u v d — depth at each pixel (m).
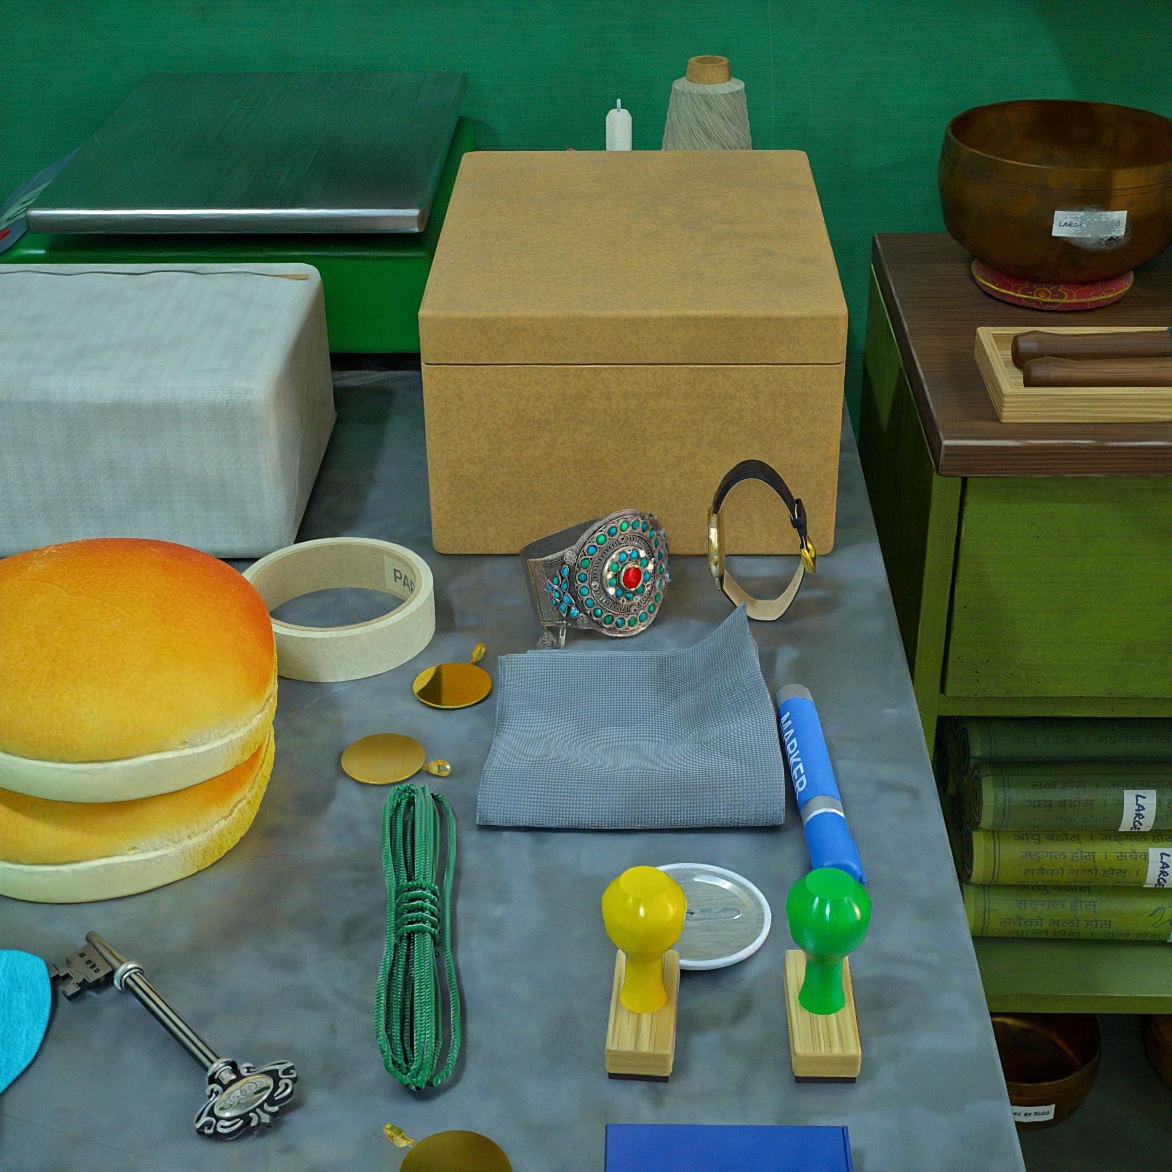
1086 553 1.096
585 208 0.955
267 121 1.172
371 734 0.767
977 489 1.076
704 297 0.844
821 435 0.858
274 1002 0.628
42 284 0.952
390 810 0.702
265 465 0.865
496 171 1.011
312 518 0.934
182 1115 0.584
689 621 0.842
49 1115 0.585
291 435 0.896
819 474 0.869
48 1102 0.590
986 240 1.184
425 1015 0.603
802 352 0.837
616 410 0.854
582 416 0.857
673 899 0.579
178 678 0.659
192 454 0.861
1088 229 1.144
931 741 1.173
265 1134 0.577
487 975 0.639
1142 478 1.069
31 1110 0.587
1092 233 1.146
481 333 0.836
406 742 0.758
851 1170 0.544
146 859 0.672
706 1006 0.624
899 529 1.212
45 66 1.311
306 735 0.767
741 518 0.882
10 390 0.850
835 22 1.280
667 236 0.916
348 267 1.051
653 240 0.911
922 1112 0.581
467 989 0.633
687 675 0.787
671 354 0.839
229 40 1.298
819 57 1.292
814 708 0.757
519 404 0.854
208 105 1.206
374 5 1.282
